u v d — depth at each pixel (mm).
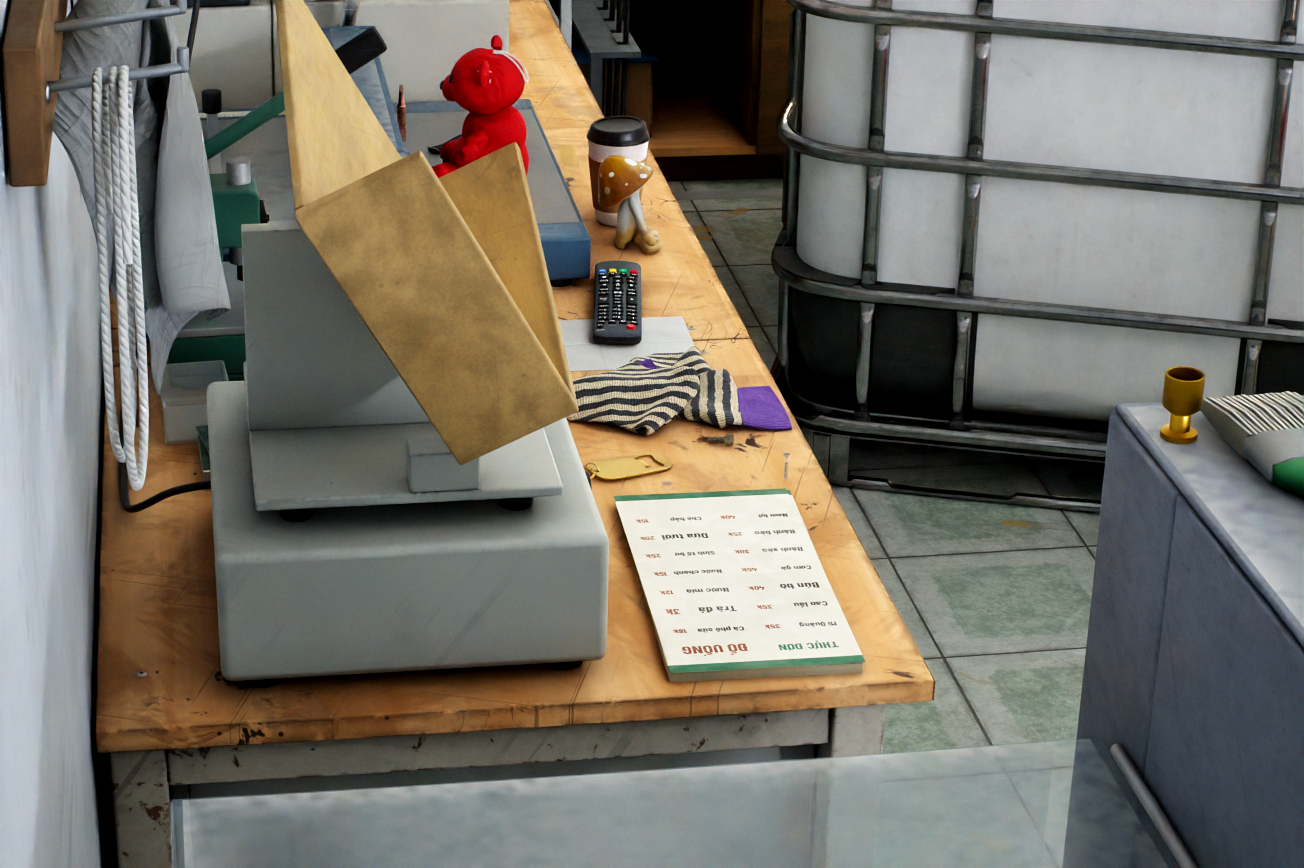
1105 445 4009
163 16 1431
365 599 1924
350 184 1746
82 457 2006
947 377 4053
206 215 1568
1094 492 4140
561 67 3548
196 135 1562
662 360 2524
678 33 5860
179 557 2142
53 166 1757
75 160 1518
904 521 4032
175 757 1928
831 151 3916
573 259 2692
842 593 2115
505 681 1975
